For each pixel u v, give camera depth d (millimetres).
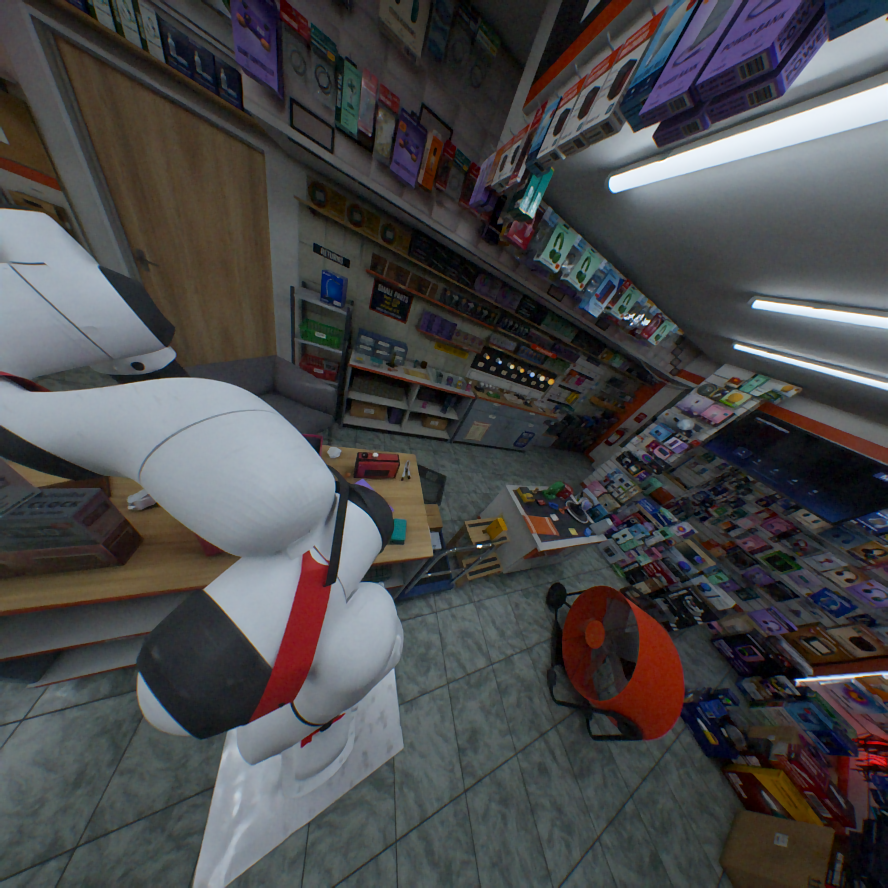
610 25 519
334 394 1852
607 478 3125
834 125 425
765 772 1296
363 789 891
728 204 726
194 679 130
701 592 2008
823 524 2268
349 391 2349
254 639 152
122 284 232
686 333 2167
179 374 361
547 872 910
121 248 1584
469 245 1562
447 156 1181
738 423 2169
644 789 1210
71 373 1744
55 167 1312
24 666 700
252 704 148
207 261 1770
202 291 1878
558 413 4091
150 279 1757
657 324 1876
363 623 221
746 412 2333
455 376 2872
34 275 196
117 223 1525
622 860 1004
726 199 713
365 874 772
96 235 1509
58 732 754
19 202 1315
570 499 2140
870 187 520
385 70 1037
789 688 1743
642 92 391
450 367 2884
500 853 901
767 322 1281
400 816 878
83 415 151
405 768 966
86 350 224
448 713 1141
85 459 155
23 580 473
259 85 982
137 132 1343
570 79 653
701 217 823
